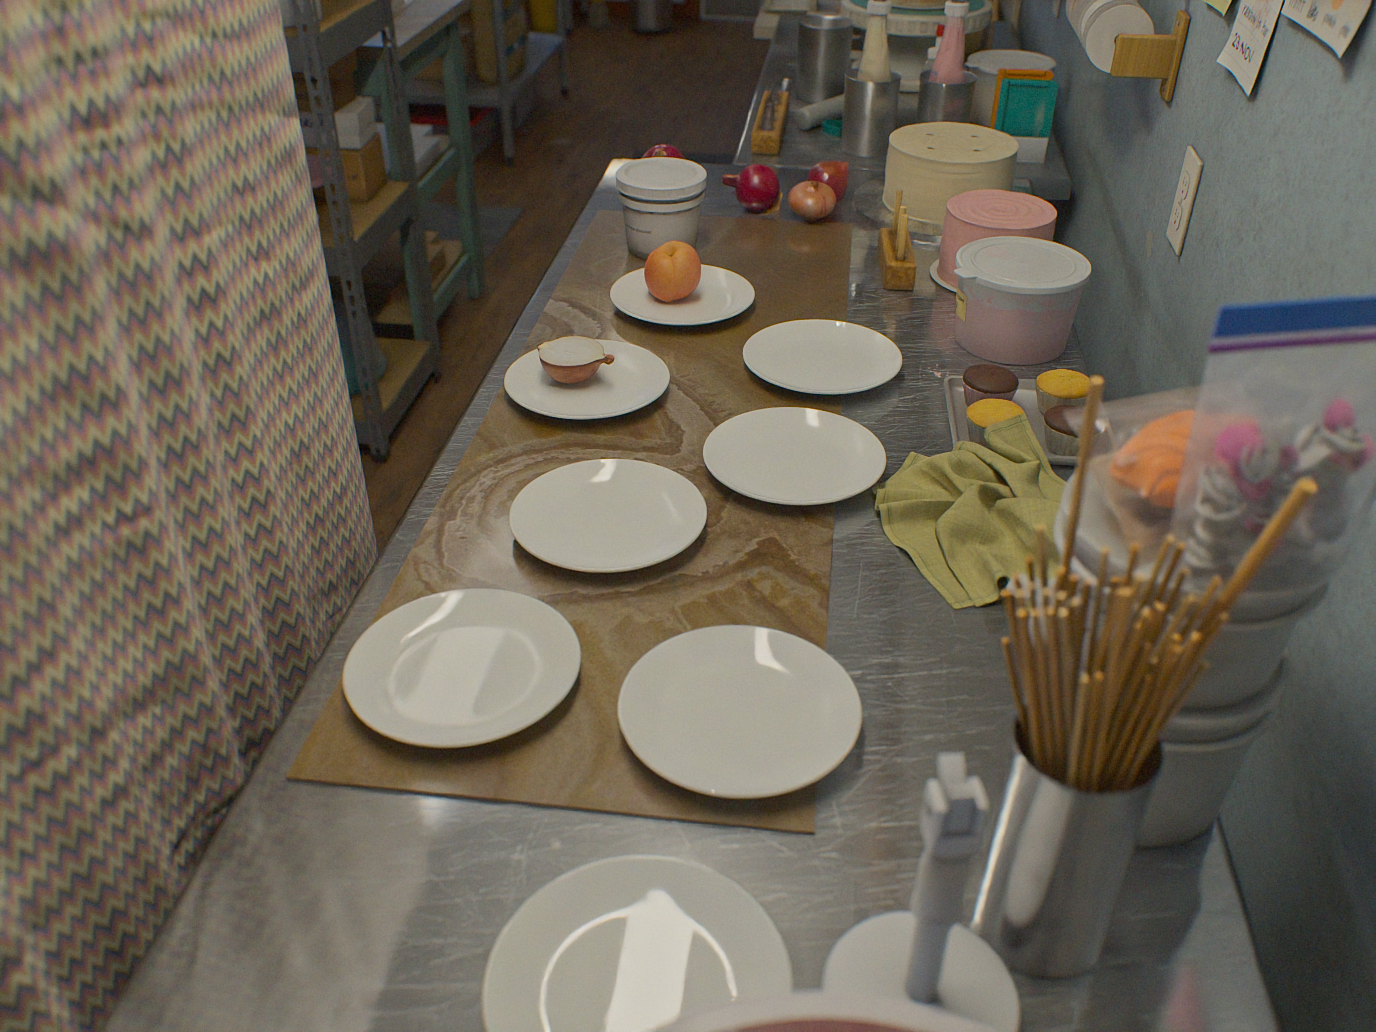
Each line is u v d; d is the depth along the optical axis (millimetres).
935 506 1231
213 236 915
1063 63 2432
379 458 3053
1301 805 998
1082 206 2116
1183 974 809
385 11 2834
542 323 1616
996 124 2173
